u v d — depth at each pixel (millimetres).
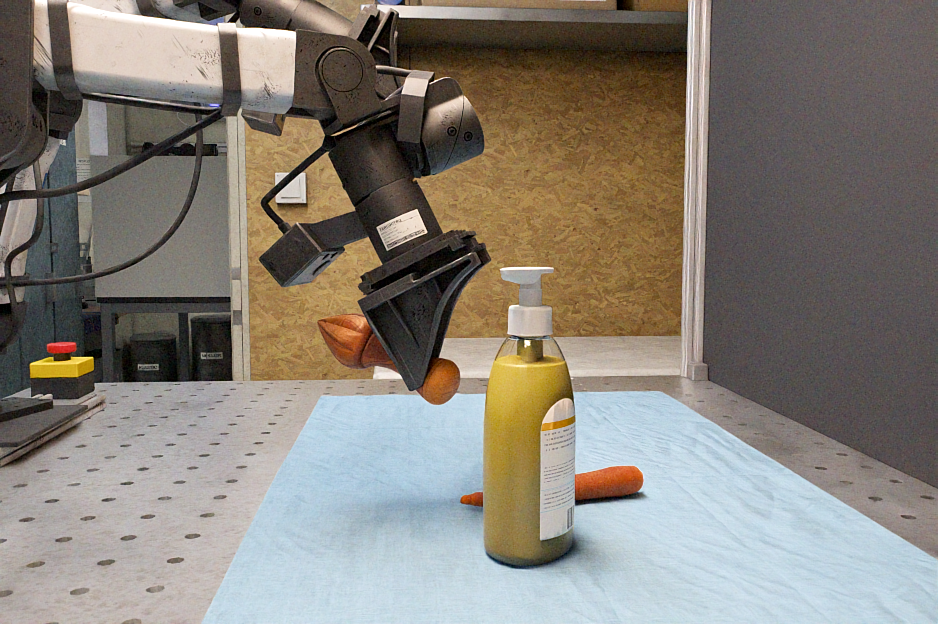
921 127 826
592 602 553
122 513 735
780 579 590
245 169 2266
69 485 823
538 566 614
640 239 2377
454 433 1029
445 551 643
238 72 634
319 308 2315
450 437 1009
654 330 2404
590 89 2328
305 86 646
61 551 646
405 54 2276
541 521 606
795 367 1097
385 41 832
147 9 842
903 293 858
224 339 5526
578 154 2341
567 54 2314
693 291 1426
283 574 599
